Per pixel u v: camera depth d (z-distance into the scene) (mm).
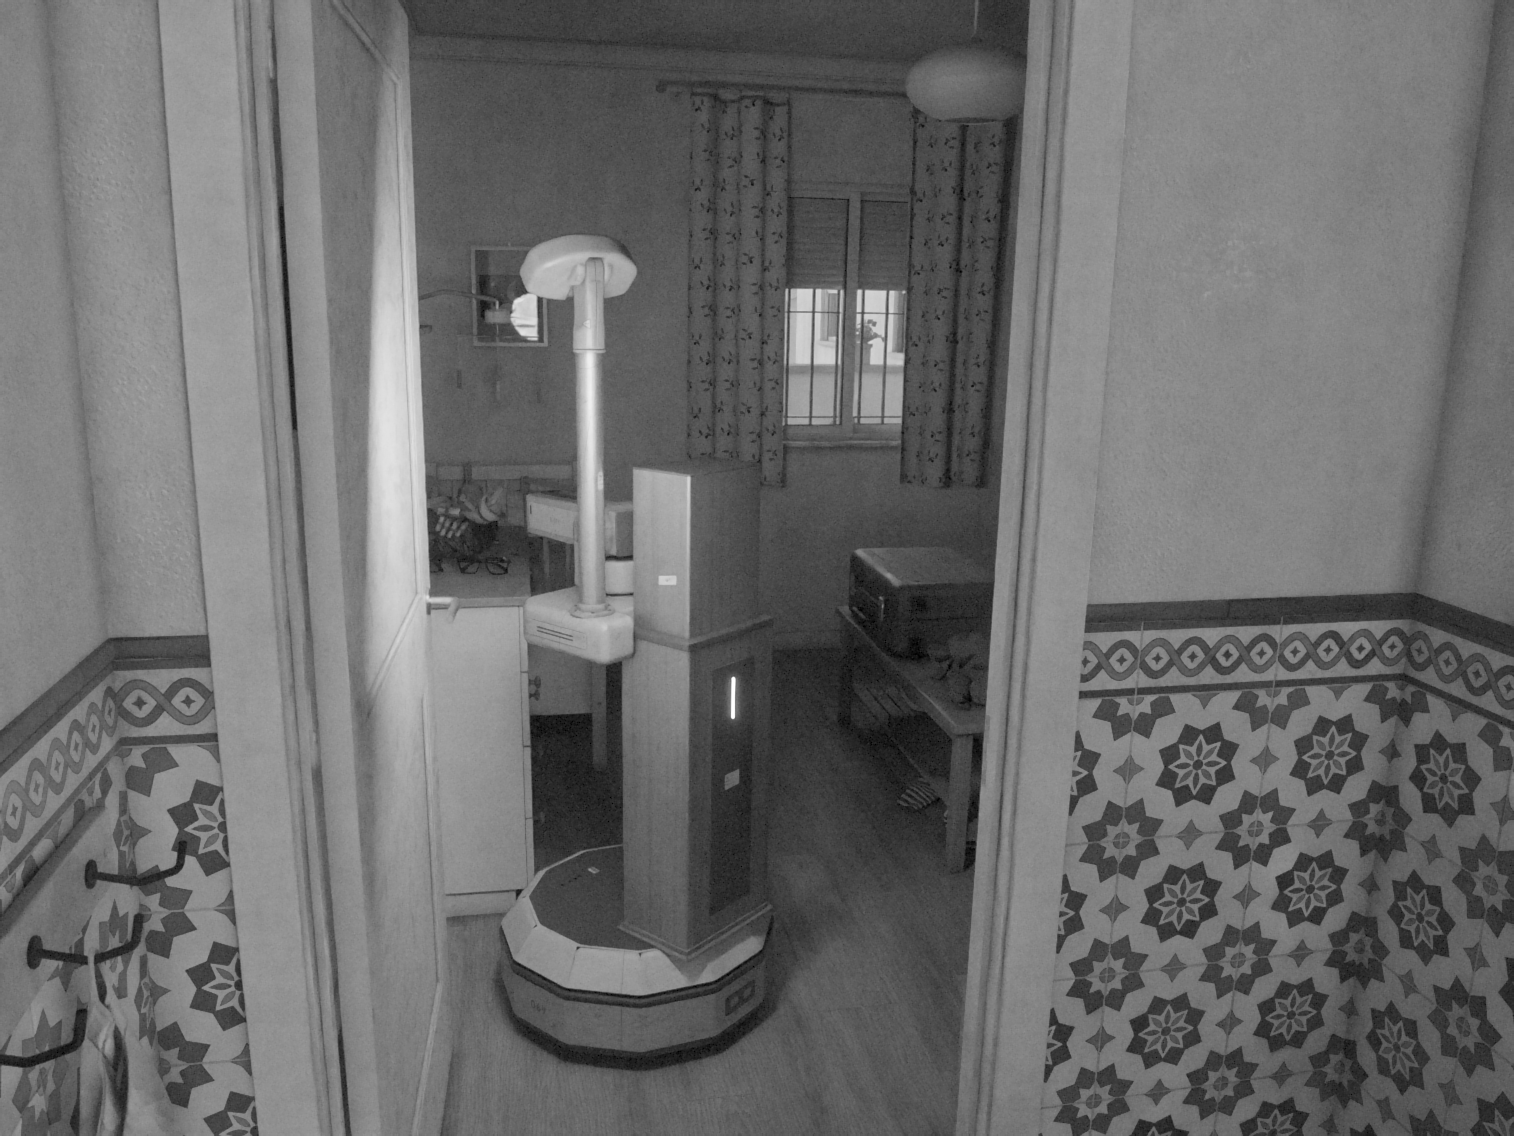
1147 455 1417
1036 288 1376
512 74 4575
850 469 5210
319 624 1376
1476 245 1418
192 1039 1345
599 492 2251
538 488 4902
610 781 3855
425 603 2162
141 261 1154
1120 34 1284
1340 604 1511
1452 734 1478
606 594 2448
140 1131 1002
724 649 2313
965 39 4385
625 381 4930
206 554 1219
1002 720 1494
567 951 2413
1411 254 1426
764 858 2538
